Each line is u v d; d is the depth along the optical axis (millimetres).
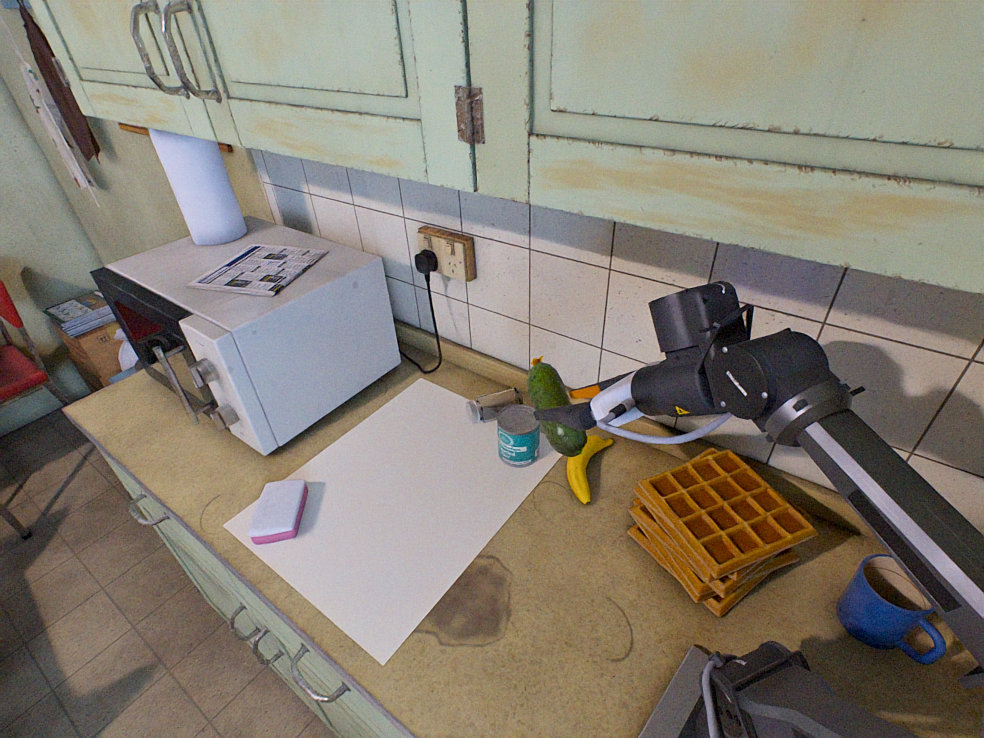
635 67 360
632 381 501
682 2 324
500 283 977
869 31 281
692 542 662
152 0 645
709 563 637
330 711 1091
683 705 597
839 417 336
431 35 440
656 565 753
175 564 1827
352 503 866
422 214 1007
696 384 429
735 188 360
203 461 961
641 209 408
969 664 629
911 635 659
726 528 679
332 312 954
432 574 755
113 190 1929
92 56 823
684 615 692
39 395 2482
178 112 751
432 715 610
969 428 631
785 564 704
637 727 591
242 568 778
